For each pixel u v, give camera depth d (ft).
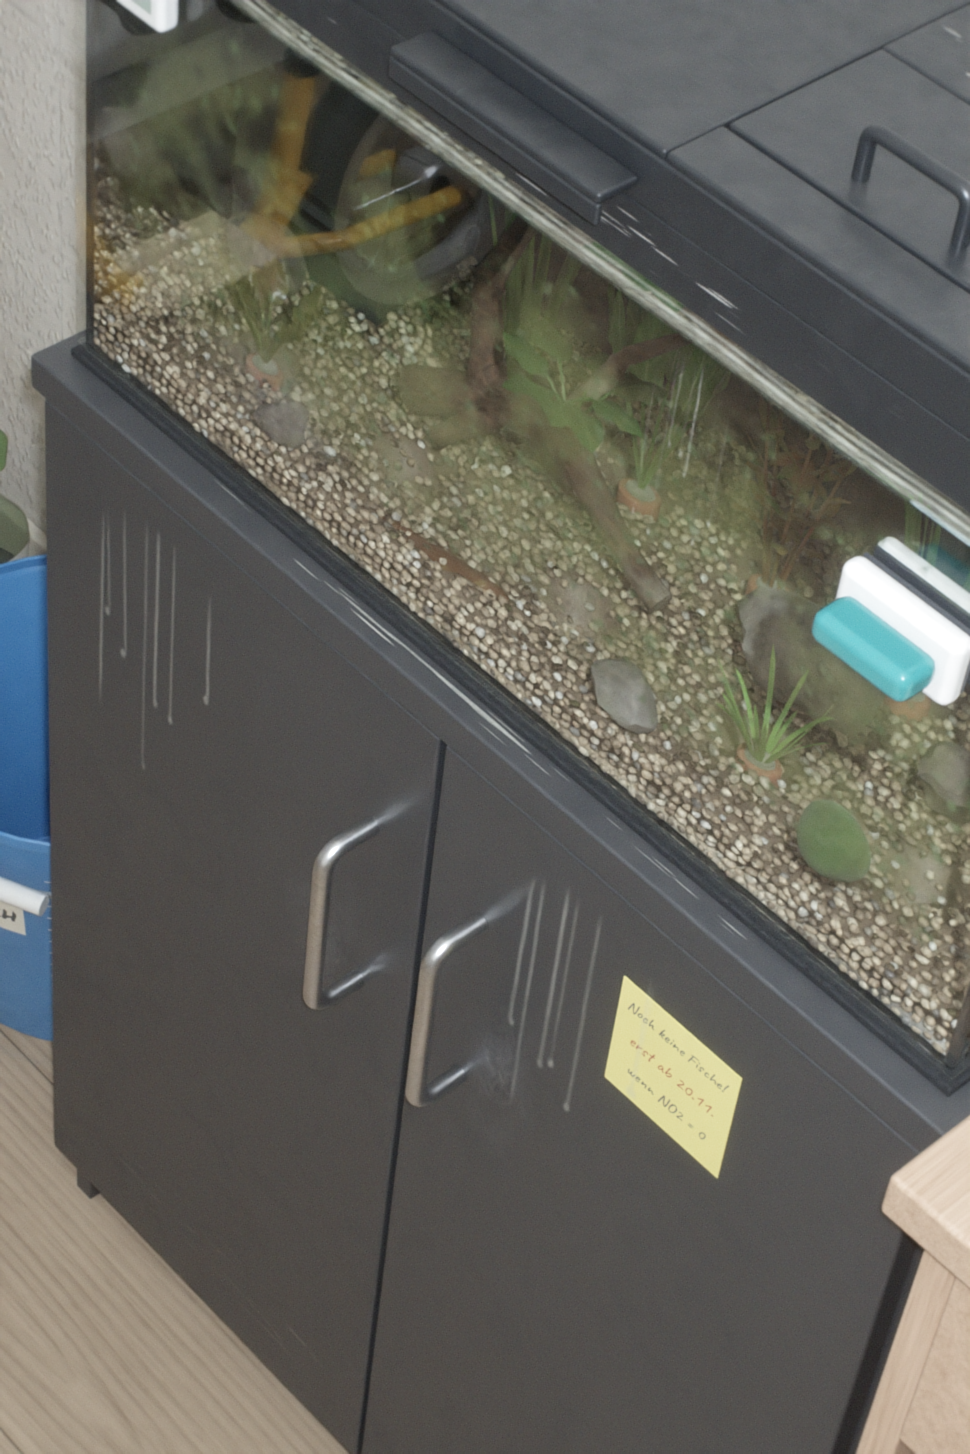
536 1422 5.658
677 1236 4.974
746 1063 4.594
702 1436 5.212
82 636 5.597
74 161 7.226
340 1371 6.216
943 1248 4.129
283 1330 6.338
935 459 3.747
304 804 5.256
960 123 3.948
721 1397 5.103
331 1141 5.769
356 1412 6.248
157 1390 6.678
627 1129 4.940
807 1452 4.975
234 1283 6.418
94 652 5.590
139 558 5.300
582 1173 5.113
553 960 4.875
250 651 5.156
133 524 5.261
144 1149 6.455
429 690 4.783
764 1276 4.829
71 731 5.810
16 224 7.566
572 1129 5.072
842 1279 4.664
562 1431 5.595
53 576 5.575
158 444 5.115
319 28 4.288
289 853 5.377
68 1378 6.679
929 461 3.757
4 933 6.945
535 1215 5.301
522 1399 5.658
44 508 8.136
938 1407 4.389
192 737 5.453
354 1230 5.869
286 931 5.520
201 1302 6.839
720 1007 4.578
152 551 5.254
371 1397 6.159
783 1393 4.947
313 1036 5.628
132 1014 6.189
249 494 5.029
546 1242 5.316
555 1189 5.207
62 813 6.006
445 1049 5.274
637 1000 4.739
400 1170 5.609
